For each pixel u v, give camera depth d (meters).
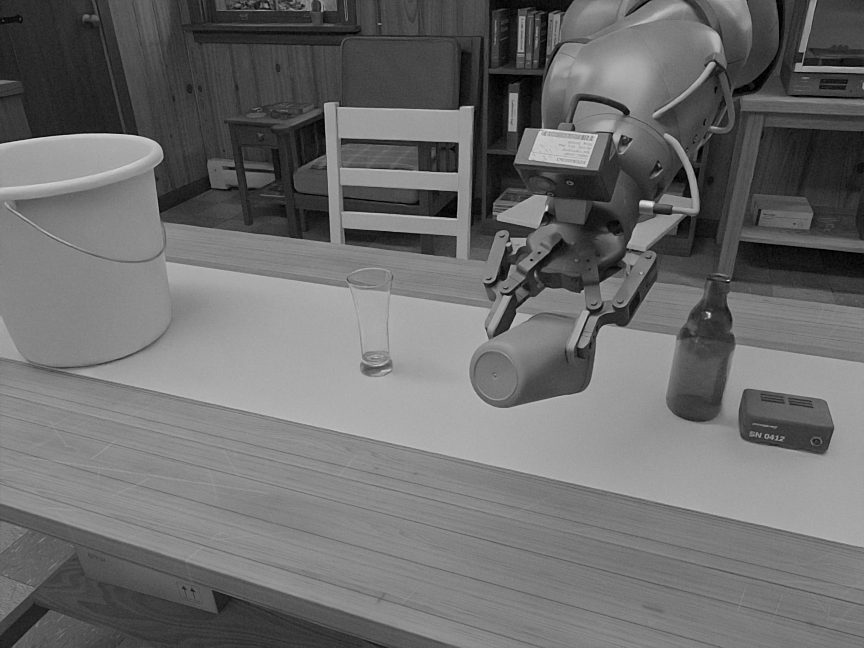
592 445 0.800
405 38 3.194
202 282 1.234
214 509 0.725
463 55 3.303
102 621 1.240
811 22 2.382
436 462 0.783
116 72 3.444
